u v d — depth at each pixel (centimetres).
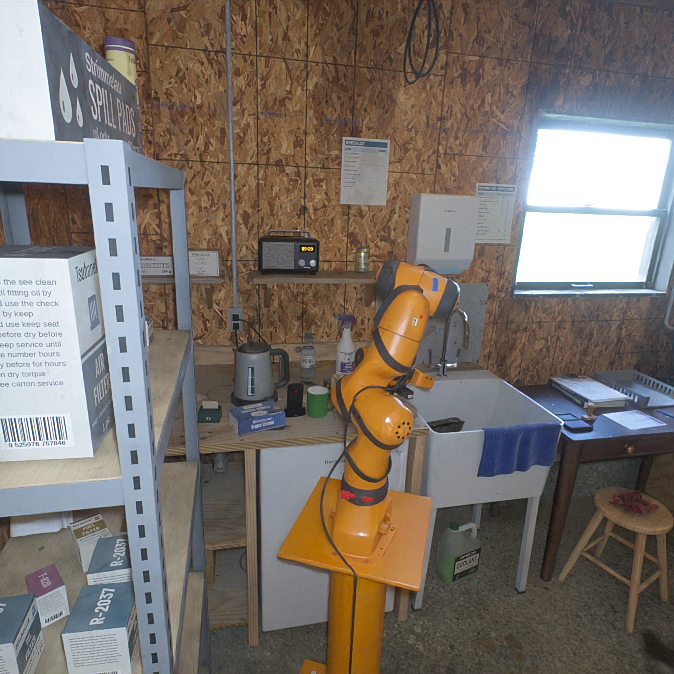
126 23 171.9
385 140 204.3
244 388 171.7
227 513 177.8
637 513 194.6
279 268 196.3
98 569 82.0
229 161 192.0
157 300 203.5
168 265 186.6
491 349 248.3
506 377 255.7
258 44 183.1
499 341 247.9
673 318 269.0
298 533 117.7
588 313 255.1
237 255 205.2
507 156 218.7
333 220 209.8
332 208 208.1
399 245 220.1
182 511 115.0
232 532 168.0
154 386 88.2
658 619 197.4
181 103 183.3
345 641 125.2
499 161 218.6
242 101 187.8
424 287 113.0
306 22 184.5
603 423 204.2
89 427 63.0
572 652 181.2
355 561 108.2
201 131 187.7
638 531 186.4
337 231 211.7
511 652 180.2
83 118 60.6
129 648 73.4
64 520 107.2
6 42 48.6
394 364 106.1
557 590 210.1
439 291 113.0
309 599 179.5
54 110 51.9
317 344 223.6
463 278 232.4
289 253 195.2
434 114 205.7
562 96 215.9
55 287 57.0
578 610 200.1
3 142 46.7
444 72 201.4
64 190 186.8
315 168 201.5
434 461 173.1
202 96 184.2
